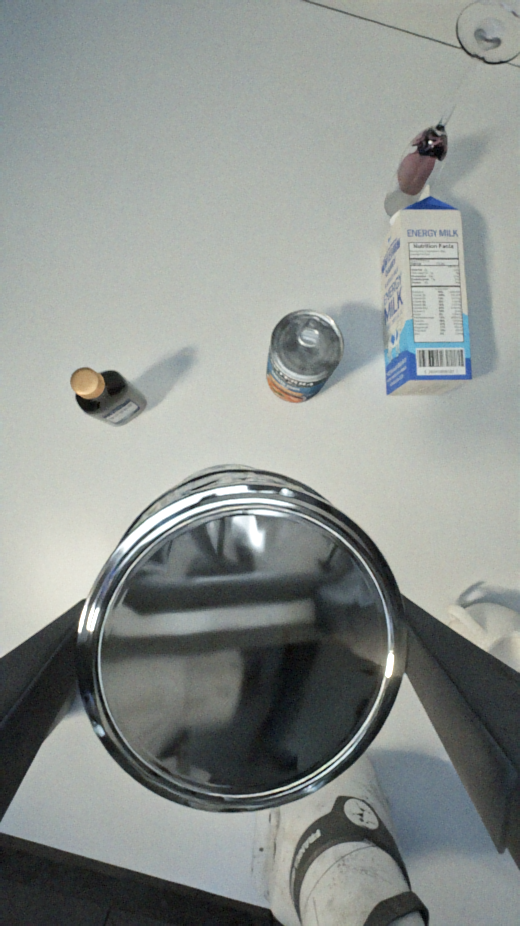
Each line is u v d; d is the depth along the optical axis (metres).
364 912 0.319
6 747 0.074
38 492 0.536
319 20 0.603
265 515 0.097
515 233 0.587
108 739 0.094
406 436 0.558
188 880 0.505
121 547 0.094
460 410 0.564
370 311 0.571
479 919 0.513
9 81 0.580
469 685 0.081
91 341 0.554
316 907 0.343
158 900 1.151
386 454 0.556
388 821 0.454
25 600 0.525
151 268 0.565
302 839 0.407
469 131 0.597
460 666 0.087
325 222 0.579
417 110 0.597
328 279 0.572
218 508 0.095
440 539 0.549
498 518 0.554
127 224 0.569
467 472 0.557
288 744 0.098
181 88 0.588
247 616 0.096
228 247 0.571
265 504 0.096
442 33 0.596
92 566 0.531
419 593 0.542
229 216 0.575
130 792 0.511
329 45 0.601
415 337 0.485
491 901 0.515
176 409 0.551
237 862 0.509
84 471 0.540
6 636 0.521
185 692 0.095
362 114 0.594
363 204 0.583
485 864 0.518
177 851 0.507
